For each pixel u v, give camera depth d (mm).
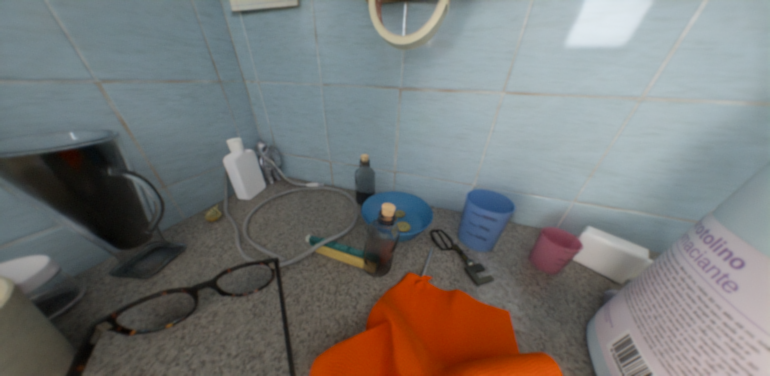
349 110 360
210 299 219
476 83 278
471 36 256
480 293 234
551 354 183
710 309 110
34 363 141
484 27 248
